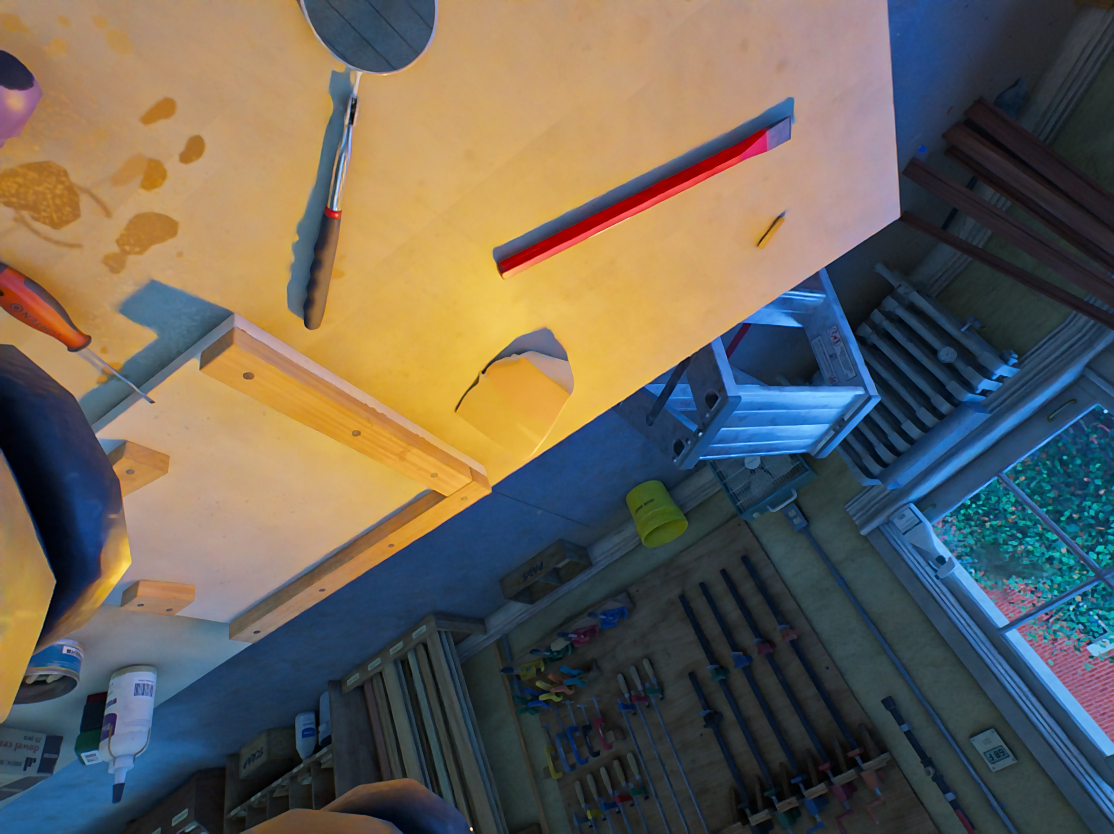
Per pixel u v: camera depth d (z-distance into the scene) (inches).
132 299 17.52
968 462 81.85
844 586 90.09
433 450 25.70
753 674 92.97
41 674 28.80
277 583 29.89
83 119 13.99
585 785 101.99
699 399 42.42
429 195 18.31
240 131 15.29
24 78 12.24
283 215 17.23
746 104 19.78
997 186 68.38
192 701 110.19
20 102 12.19
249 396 20.72
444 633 120.54
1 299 15.36
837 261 80.37
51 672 27.08
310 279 18.58
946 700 78.52
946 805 74.62
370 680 127.13
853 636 87.59
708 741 93.12
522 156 18.42
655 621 105.83
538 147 18.38
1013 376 76.34
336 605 102.33
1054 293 67.27
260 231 17.34
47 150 14.19
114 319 17.78
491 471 30.34
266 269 18.26
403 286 20.40
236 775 133.88
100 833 144.61
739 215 23.31
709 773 91.30
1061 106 67.16
